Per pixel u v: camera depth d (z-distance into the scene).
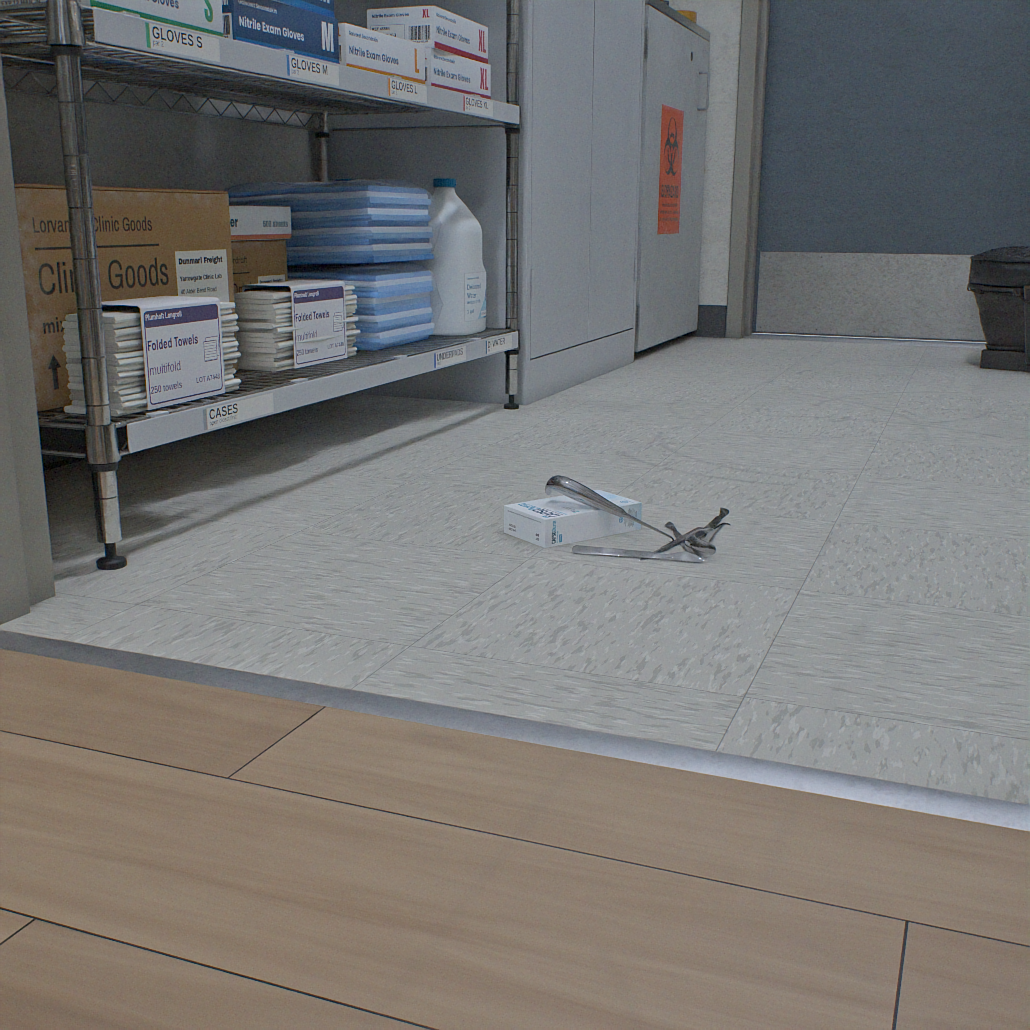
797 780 0.806
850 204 3.612
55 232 1.325
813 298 3.718
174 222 1.518
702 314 3.770
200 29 1.362
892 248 3.597
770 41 3.586
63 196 1.331
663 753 0.845
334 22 1.622
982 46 3.379
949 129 3.461
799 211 3.672
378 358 1.858
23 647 1.046
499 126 2.246
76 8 1.143
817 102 3.578
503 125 2.221
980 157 3.449
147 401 1.336
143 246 1.467
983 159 3.447
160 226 1.494
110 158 1.854
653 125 3.070
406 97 1.774
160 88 1.916
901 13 3.436
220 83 1.846
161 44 1.254
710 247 3.714
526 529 1.401
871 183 3.575
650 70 2.994
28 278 1.293
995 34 3.360
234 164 2.156
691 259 3.607
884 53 3.477
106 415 1.246
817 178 3.629
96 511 1.269
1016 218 3.452
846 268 3.659
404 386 2.495
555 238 2.466
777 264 3.734
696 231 3.631
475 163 2.319
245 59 1.394
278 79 1.477
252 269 1.839
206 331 1.425
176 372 1.379
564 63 2.413
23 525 1.144
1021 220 3.448
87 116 1.799
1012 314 2.927
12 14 1.222
